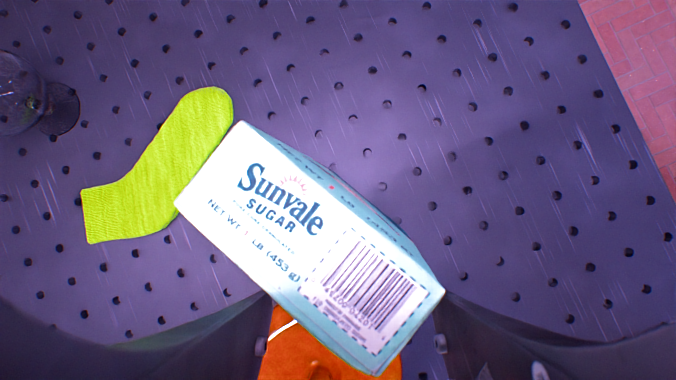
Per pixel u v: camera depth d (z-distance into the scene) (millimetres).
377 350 116
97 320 518
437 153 491
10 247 531
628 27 1300
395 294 115
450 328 118
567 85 481
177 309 511
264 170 121
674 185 1274
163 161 502
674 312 464
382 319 115
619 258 470
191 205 124
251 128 123
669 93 1283
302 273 118
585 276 473
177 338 79
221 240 123
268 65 511
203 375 82
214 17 519
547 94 483
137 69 525
